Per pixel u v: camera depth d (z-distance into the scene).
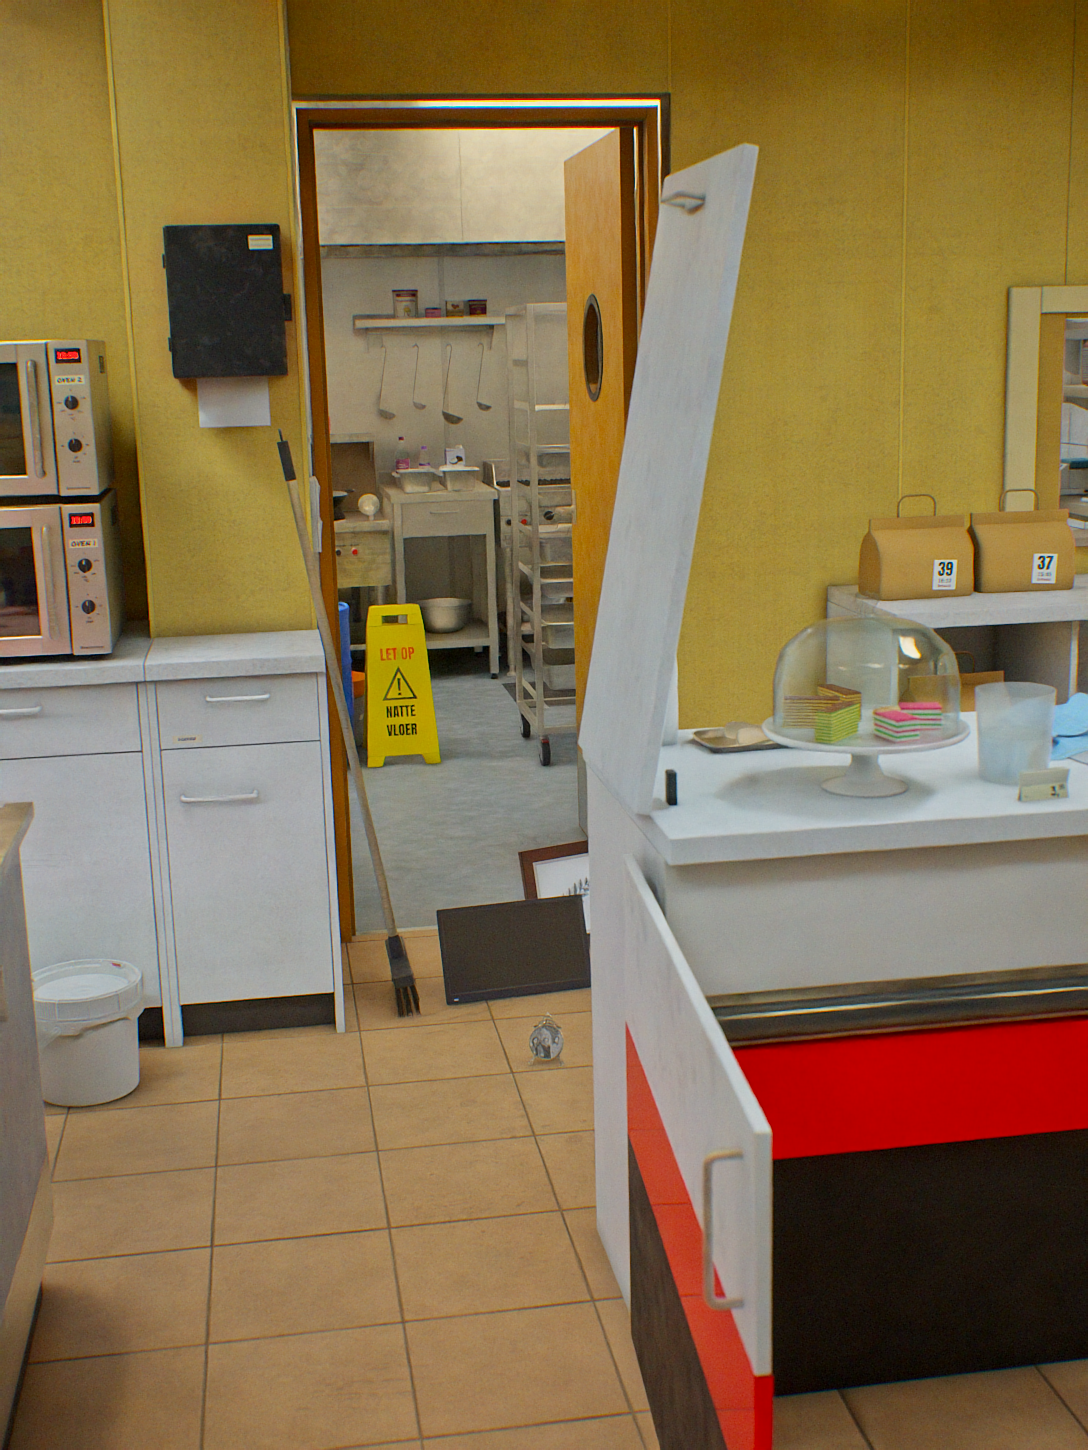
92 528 3.730
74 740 3.794
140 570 4.364
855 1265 2.573
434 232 7.486
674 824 2.389
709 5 4.301
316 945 3.980
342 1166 3.373
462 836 5.635
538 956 4.253
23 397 3.652
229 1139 3.502
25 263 4.170
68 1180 3.347
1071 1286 2.642
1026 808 2.422
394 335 8.633
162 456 4.024
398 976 4.077
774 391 4.529
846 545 4.648
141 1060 3.908
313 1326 2.821
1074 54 4.473
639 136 4.386
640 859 2.525
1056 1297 2.641
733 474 4.558
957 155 4.479
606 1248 3.017
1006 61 4.449
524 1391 2.630
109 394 4.264
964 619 4.192
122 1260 3.044
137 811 3.849
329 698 4.508
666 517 2.430
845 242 4.478
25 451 3.675
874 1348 2.608
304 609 4.150
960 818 2.388
